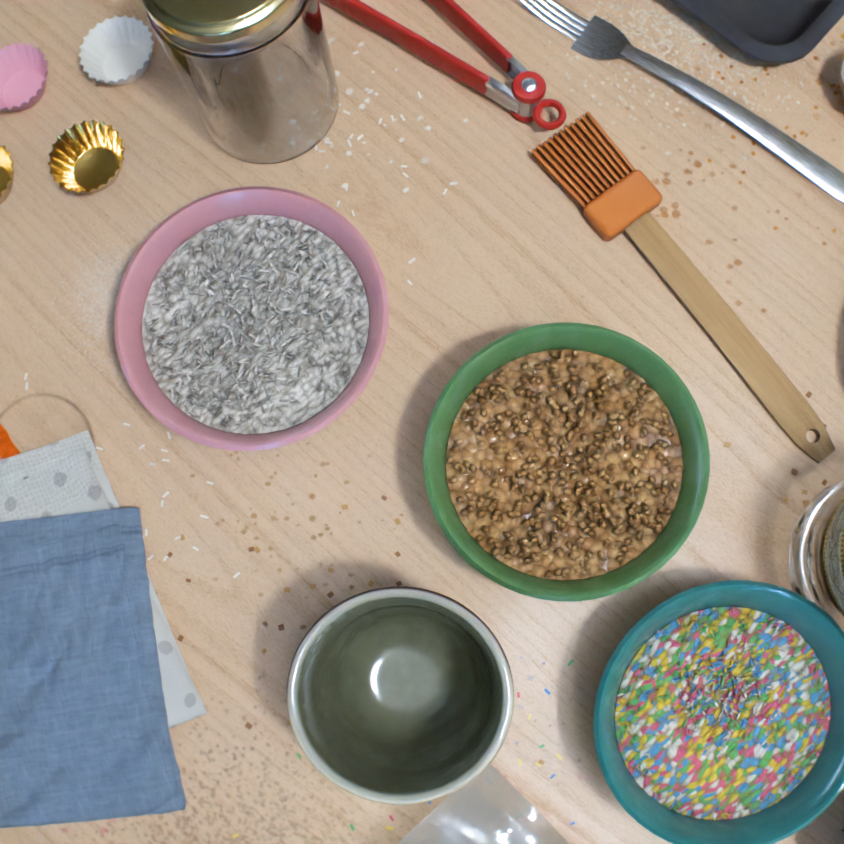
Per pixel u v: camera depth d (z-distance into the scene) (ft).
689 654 1.608
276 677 1.721
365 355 1.655
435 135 1.852
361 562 1.747
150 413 1.788
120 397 1.792
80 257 1.830
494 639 1.436
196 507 1.763
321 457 1.773
